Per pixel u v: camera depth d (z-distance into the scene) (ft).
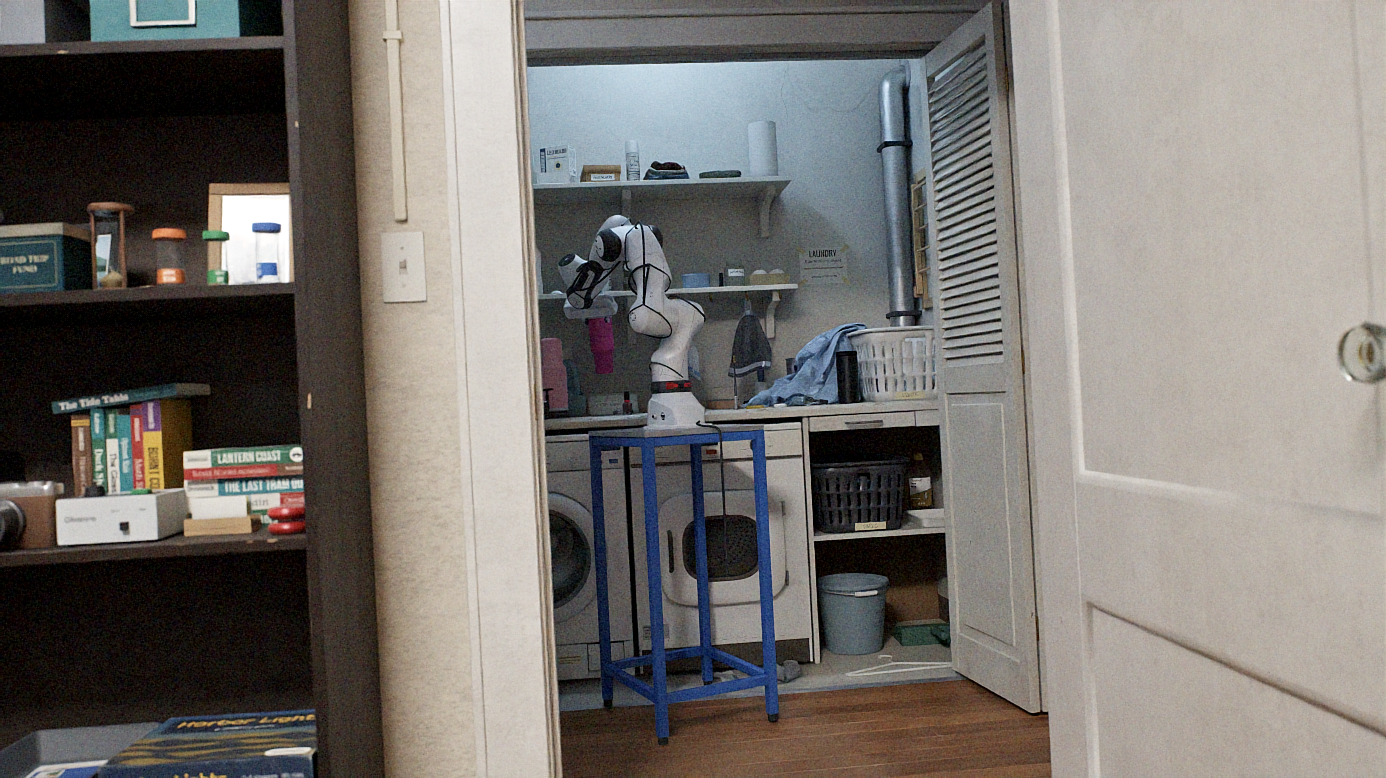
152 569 5.039
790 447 11.276
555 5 10.224
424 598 5.301
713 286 13.560
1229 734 3.972
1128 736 4.827
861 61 13.786
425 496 5.310
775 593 11.140
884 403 11.450
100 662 5.009
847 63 13.768
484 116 5.305
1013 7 5.994
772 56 10.564
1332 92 3.208
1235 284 3.791
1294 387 3.478
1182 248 4.146
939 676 10.615
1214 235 3.912
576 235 13.412
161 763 4.240
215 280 4.423
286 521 4.321
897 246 13.409
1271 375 3.602
